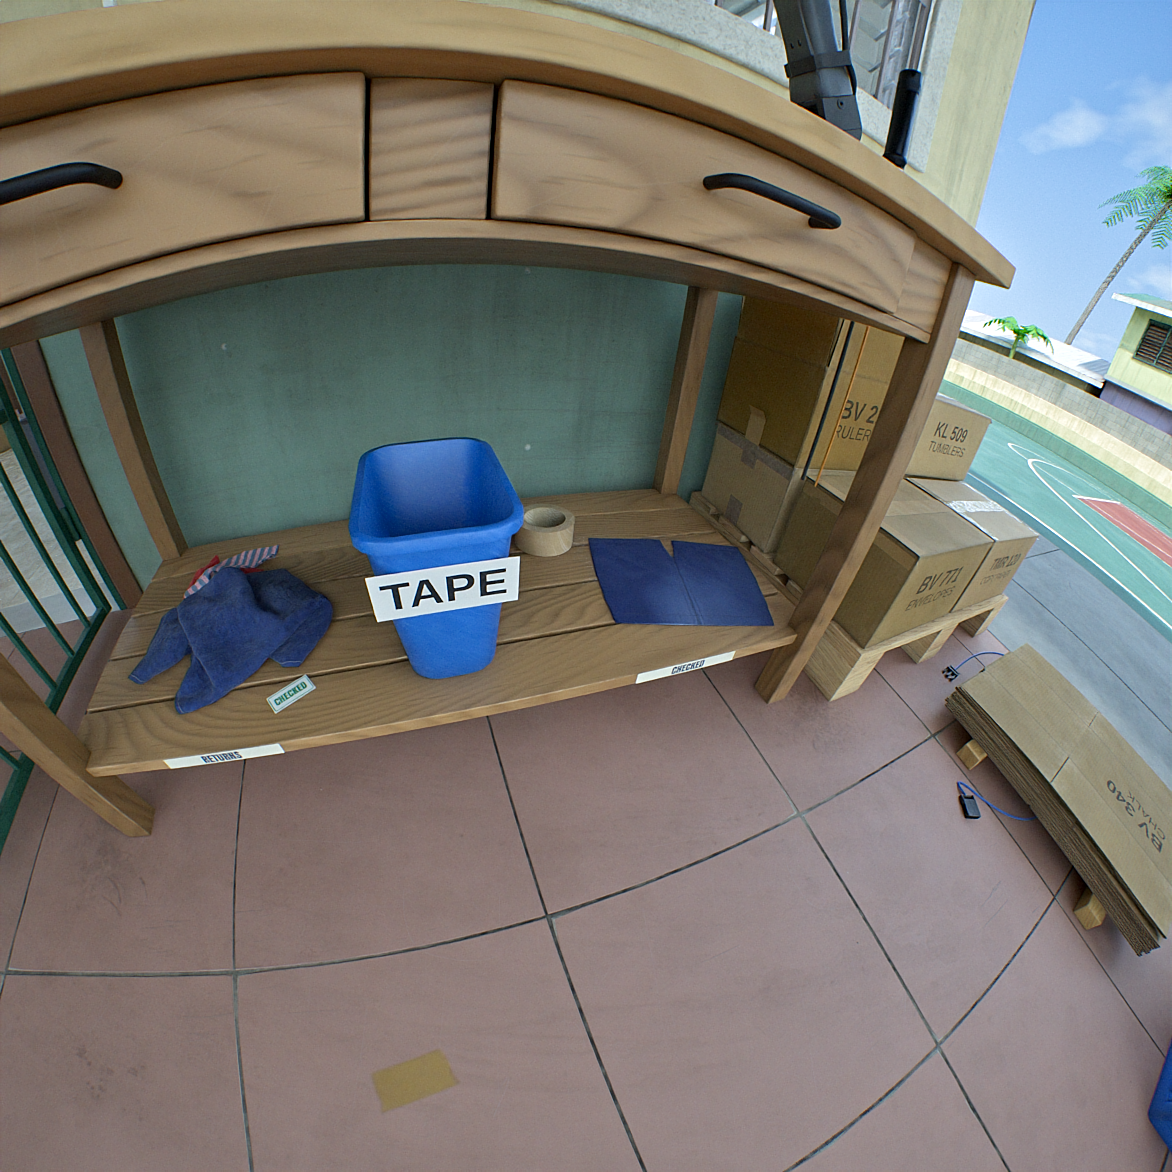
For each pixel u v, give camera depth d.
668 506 0.948
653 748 0.675
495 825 0.560
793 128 0.170
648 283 0.753
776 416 0.774
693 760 0.662
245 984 0.348
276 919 0.416
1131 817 0.437
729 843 0.560
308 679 0.512
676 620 0.658
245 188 0.139
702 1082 0.330
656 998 0.406
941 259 0.290
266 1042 0.306
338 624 0.591
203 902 0.405
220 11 0.067
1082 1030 0.276
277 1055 0.299
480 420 0.847
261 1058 0.291
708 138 0.188
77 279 0.128
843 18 0.192
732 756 0.671
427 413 0.800
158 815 0.472
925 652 0.846
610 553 0.777
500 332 0.742
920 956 0.417
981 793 0.613
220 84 0.097
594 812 0.587
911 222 0.242
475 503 0.607
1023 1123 0.216
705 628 0.654
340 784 0.573
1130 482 5.875
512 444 0.906
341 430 0.758
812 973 0.420
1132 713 0.776
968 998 0.358
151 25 0.059
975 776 0.642
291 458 0.753
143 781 0.502
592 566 0.747
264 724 0.454
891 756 0.679
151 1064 0.241
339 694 0.502
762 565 0.899
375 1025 0.351
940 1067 0.299
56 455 0.510
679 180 0.206
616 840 0.558
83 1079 0.198
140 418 0.531
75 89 0.063
